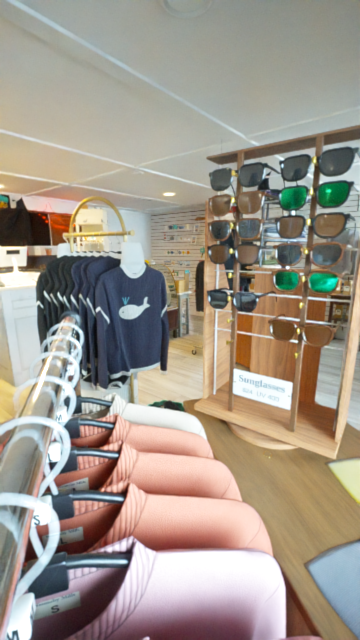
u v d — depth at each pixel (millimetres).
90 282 1762
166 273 6934
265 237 3116
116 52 1251
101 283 1721
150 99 1646
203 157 2696
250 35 1156
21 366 3208
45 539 324
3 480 157
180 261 6519
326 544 498
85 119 1894
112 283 1769
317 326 626
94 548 307
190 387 3166
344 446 744
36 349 3303
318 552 485
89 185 3841
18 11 1011
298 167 588
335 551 485
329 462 686
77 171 3151
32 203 4635
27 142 2243
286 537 510
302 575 451
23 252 3240
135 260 1806
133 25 1101
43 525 318
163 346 2096
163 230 6557
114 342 1874
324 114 1843
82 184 3780
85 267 1790
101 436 464
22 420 214
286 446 733
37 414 222
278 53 1264
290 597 444
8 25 1096
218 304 755
